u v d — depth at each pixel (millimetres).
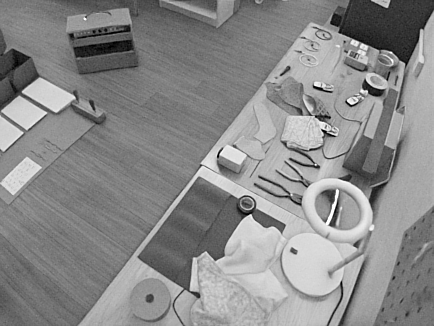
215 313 752
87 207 1926
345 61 1616
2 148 2127
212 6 3216
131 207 1940
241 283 832
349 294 835
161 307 753
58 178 2035
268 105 1420
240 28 3155
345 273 871
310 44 1718
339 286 848
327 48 1706
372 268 823
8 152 2129
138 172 2092
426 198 683
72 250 1764
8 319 1487
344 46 1730
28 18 3182
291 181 1186
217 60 2834
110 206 1938
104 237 1820
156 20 3169
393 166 1135
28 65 2459
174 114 2419
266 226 944
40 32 3003
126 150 2194
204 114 2435
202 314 745
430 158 772
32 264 1696
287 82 1491
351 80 1556
